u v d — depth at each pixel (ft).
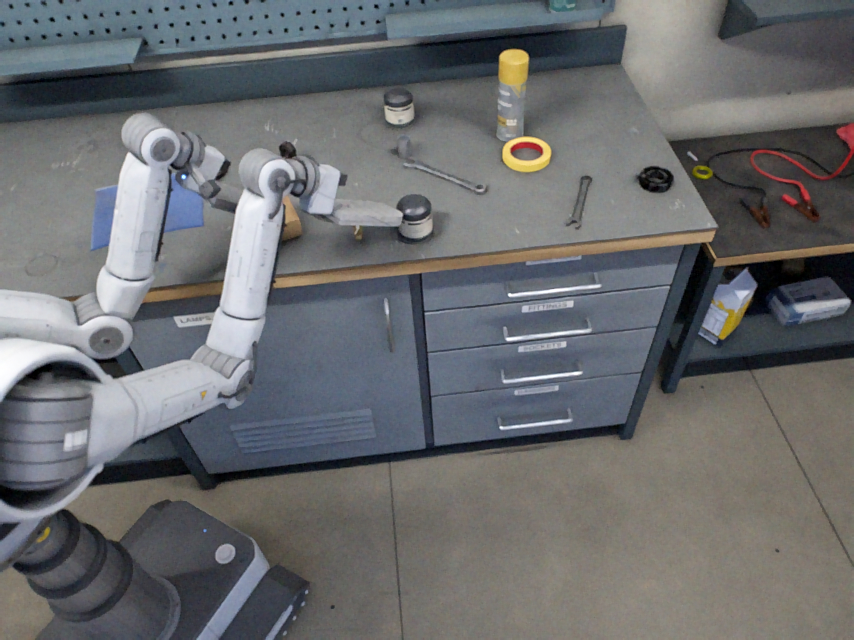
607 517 6.250
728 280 6.354
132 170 3.587
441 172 4.986
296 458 6.347
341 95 5.804
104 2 5.075
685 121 6.583
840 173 6.252
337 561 6.086
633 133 5.246
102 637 4.537
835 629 5.531
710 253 5.678
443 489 6.508
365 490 6.536
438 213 4.713
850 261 7.535
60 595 4.004
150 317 4.699
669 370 6.909
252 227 3.579
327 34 5.442
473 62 5.796
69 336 3.819
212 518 5.569
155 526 5.544
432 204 4.781
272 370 5.299
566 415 6.296
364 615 5.765
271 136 5.436
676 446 6.706
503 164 5.055
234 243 3.651
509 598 5.806
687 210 4.620
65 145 5.479
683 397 7.084
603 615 5.681
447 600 5.818
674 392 7.130
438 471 6.637
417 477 6.604
